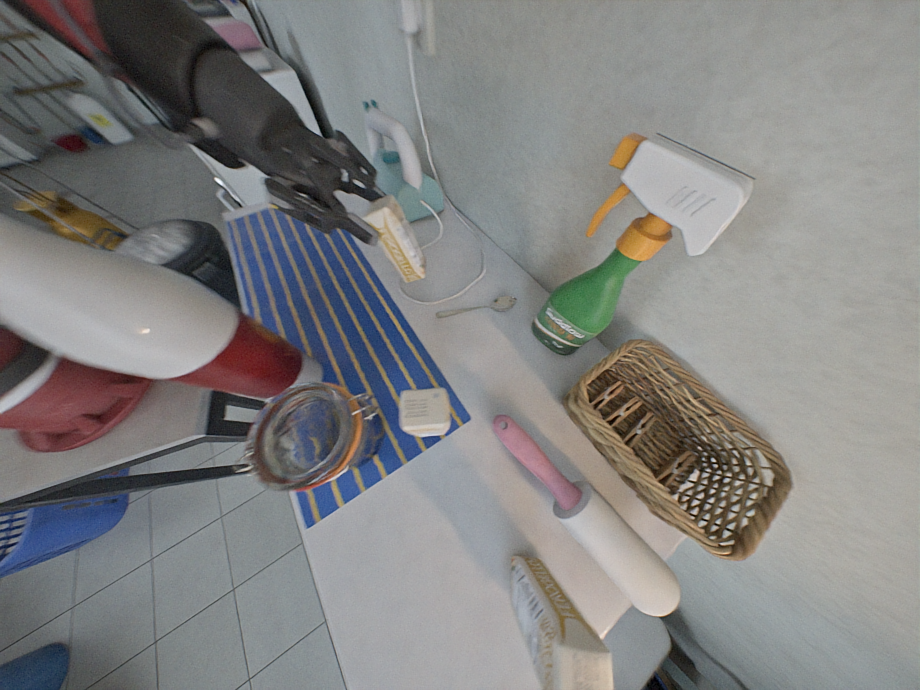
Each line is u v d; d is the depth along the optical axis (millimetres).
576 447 252
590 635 119
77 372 279
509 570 202
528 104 232
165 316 121
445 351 306
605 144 194
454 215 448
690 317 208
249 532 824
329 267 376
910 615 171
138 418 311
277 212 448
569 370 296
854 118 102
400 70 378
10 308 87
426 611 189
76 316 98
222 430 344
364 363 295
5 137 1998
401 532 215
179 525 827
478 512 223
